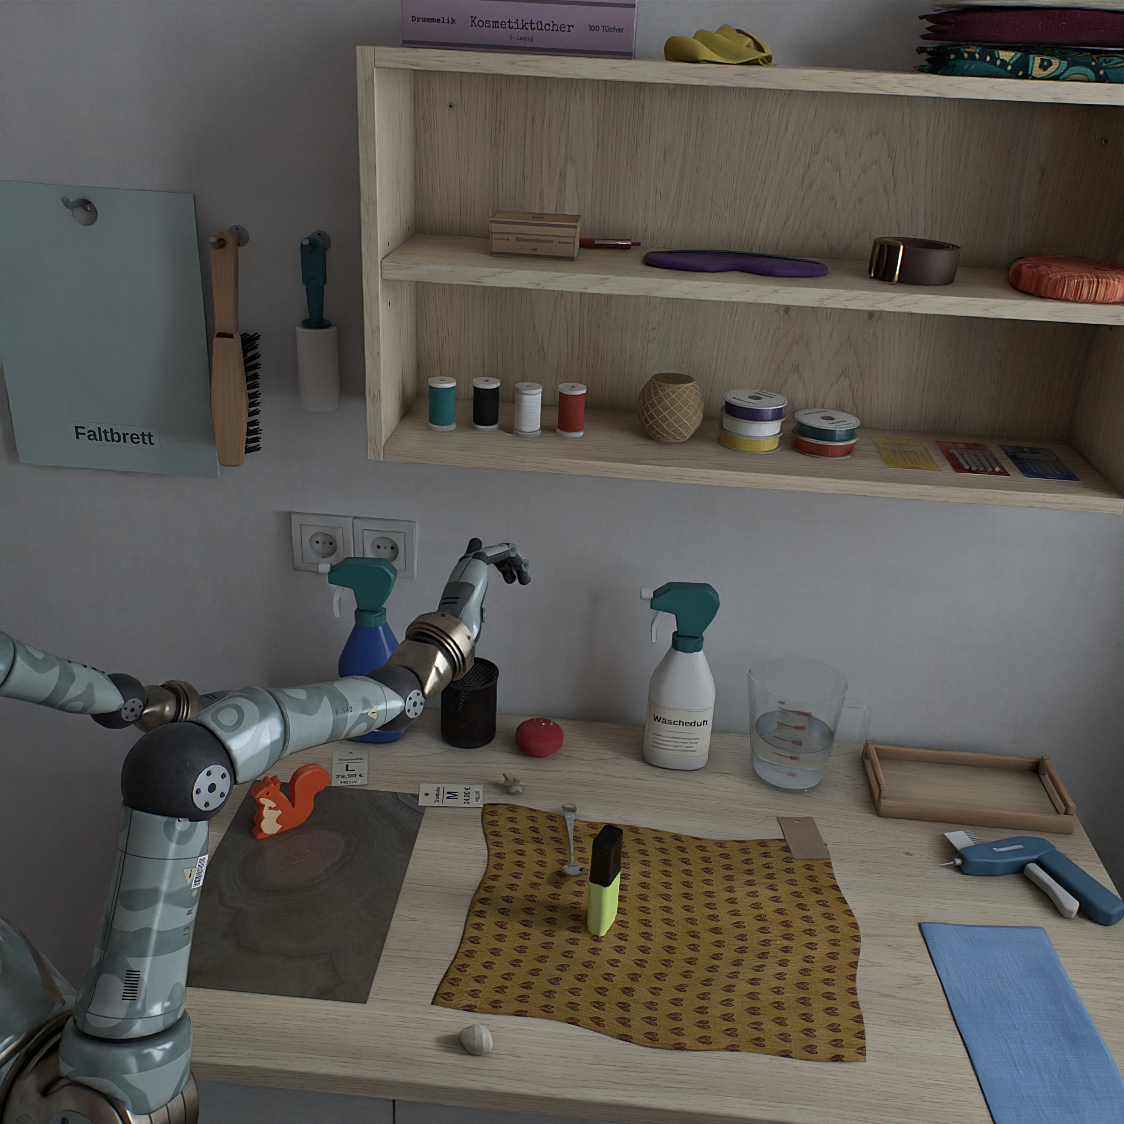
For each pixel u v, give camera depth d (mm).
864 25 1204
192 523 1520
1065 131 1222
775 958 1187
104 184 1339
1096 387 1292
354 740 1506
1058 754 1562
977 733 1559
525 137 1269
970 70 1049
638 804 1414
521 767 1474
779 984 1155
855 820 1407
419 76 1251
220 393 1351
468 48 1099
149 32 1264
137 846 728
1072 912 1254
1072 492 1205
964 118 1225
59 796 1738
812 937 1218
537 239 1198
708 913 1243
